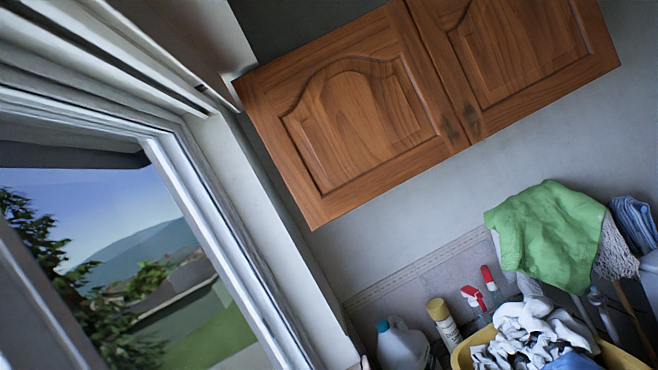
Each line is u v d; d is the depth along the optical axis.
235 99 0.854
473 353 0.829
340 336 0.854
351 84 0.705
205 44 0.526
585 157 1.121
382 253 1.075
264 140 0.695
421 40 0.713
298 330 0.814
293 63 0.688
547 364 0.624
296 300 0.834
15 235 0.229
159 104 0.652
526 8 0.731
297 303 0.835
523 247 0.977
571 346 0.711
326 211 0.722
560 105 1.096
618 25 1.093
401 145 0.732
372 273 1.077
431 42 0.714
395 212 1.068
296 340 0.781
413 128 0.727
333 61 0.702
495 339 0.807
